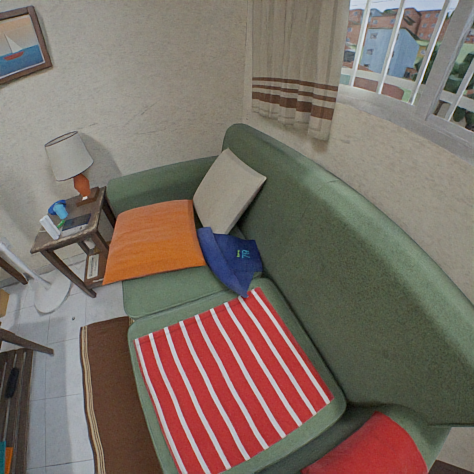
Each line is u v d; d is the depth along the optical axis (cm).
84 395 54.7
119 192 78.0
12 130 44.4
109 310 91.5
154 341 46.9
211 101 84.6
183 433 29.4
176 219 68.7
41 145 57.3
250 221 78.6
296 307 58.1
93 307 91.1
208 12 49.6
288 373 41.6
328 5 21.6
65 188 78.3
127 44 48.3
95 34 39.3
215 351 46.1
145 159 92.2
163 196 90.5
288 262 59.6
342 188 43.1
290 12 30.9
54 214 69.7
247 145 71.0
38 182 66.9
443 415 14.5
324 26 25.8
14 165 53.7
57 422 41.9
